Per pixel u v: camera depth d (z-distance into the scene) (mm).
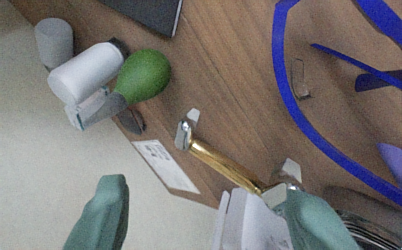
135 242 471
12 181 370
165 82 243
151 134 417
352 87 181
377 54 163
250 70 218
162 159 452
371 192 230
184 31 235
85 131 450
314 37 172
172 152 411
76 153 429
